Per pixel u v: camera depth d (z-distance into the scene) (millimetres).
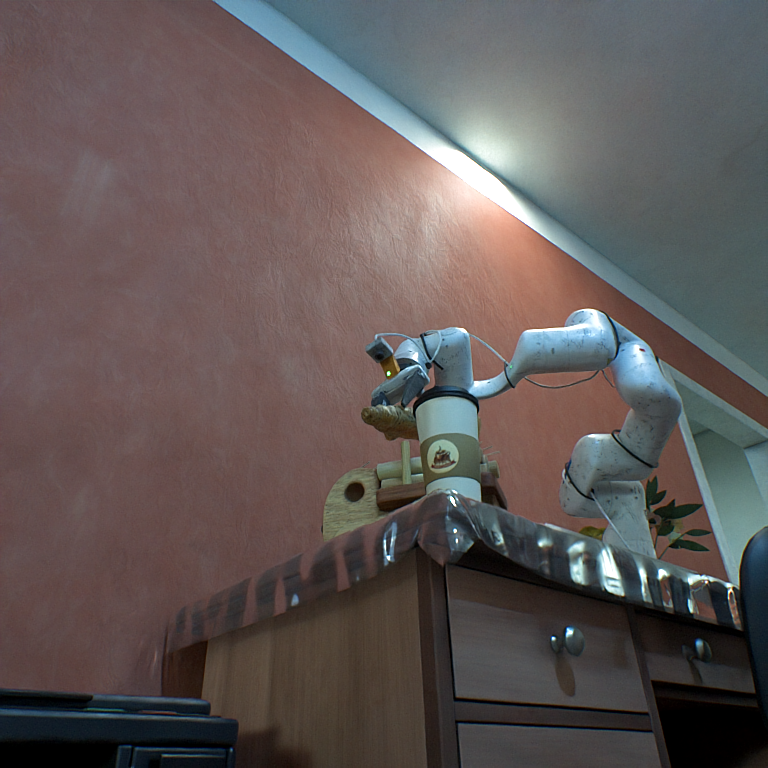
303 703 705
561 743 630
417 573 633
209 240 1437
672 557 2191
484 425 1813
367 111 2206
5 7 1354
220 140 1620
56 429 1026
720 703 916
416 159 2284
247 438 1261
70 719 522
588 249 3026
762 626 785
